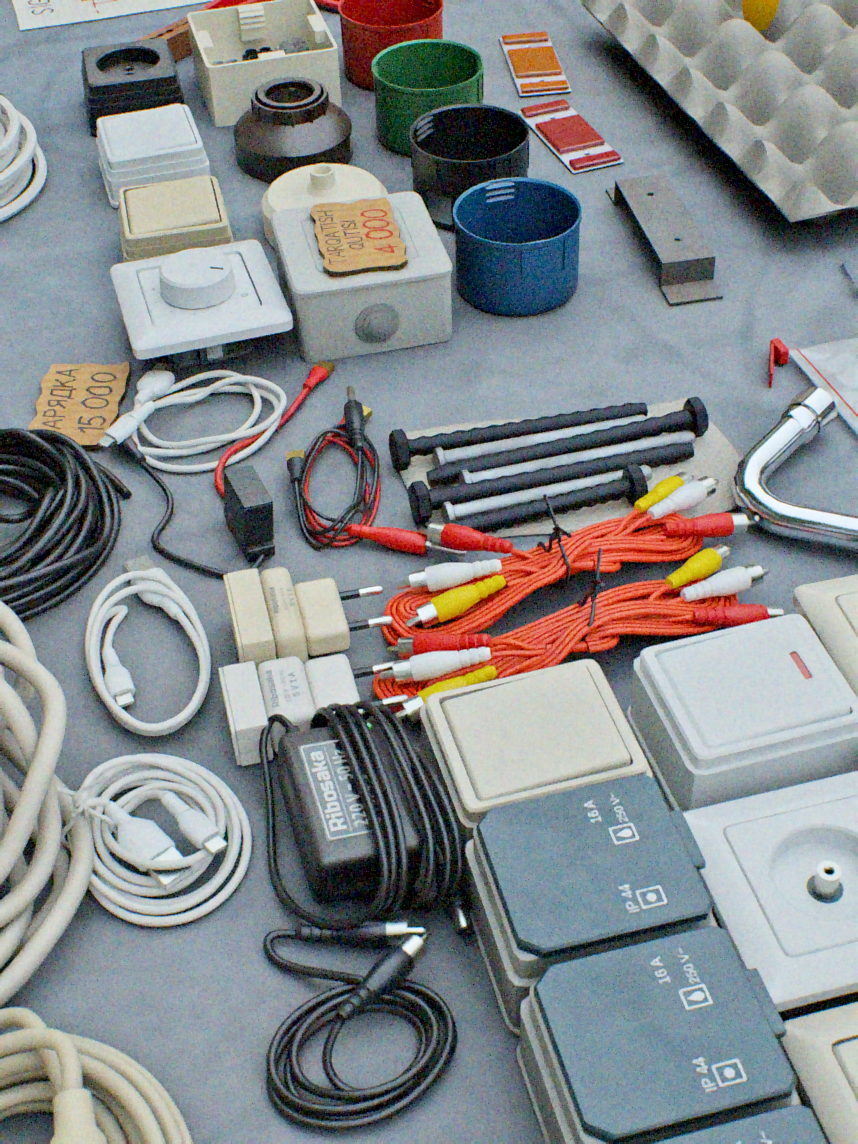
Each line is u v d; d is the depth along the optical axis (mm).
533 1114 527
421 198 868
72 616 703
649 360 830
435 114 937
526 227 896
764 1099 480
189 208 890
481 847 555
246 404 810
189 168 952
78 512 718
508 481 740
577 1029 497
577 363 829
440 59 1011
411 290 819
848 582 659
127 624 698
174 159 946
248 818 620
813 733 594
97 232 937
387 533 722
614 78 1057
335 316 819
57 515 711
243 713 628
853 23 1078
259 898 592
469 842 571
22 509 757
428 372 827
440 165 899
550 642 656
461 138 954
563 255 844
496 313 861
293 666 646
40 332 863
